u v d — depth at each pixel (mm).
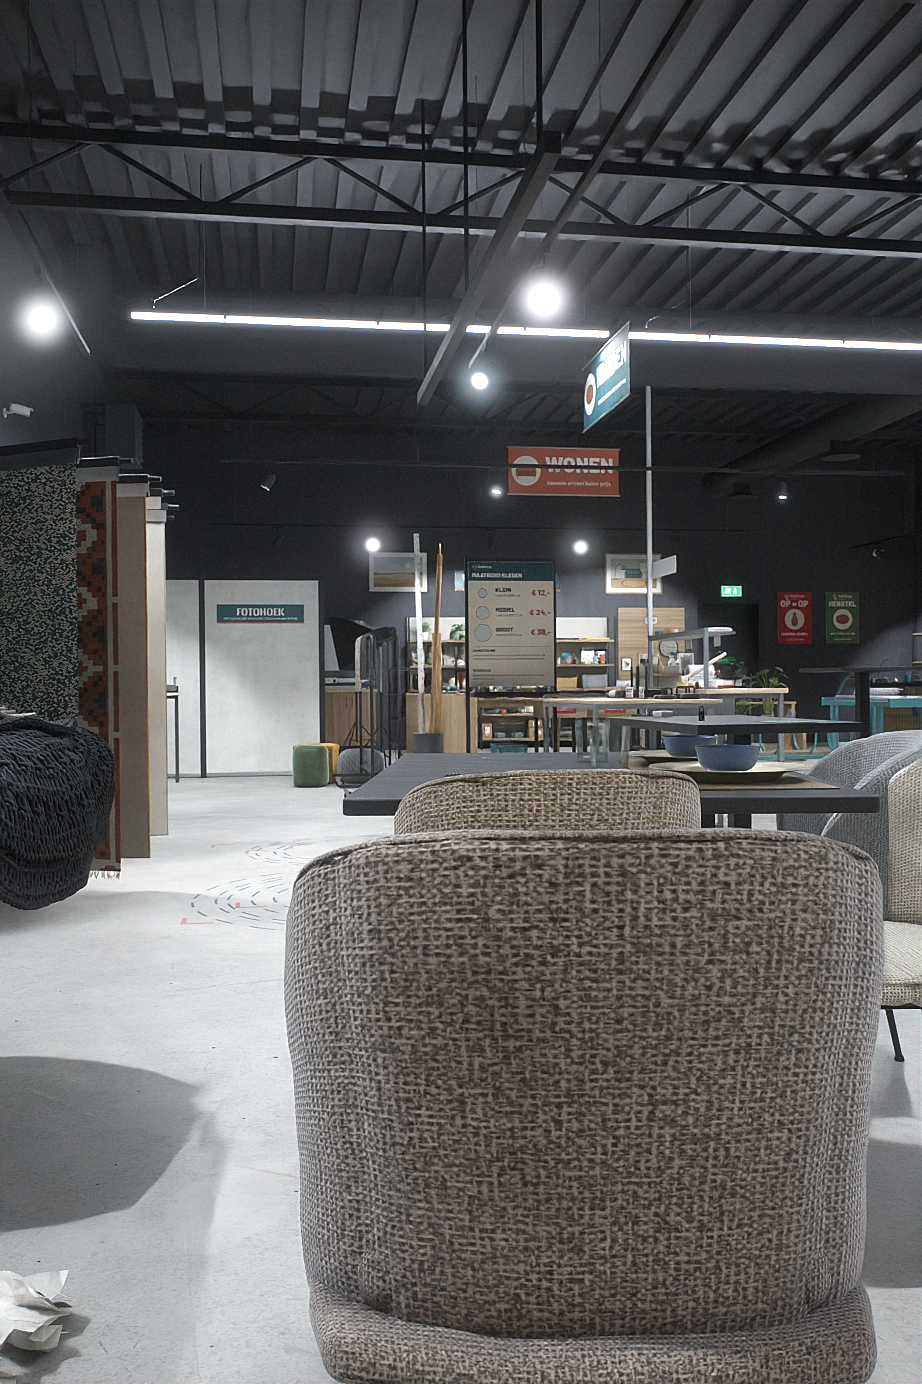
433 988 902
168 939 4248
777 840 890
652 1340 931
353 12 6481
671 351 10423
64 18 6513
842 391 10890
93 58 6928
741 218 9396
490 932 879
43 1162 2249
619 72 7009
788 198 9017
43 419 9935
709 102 7519
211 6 6293
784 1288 949
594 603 17529
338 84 7252
